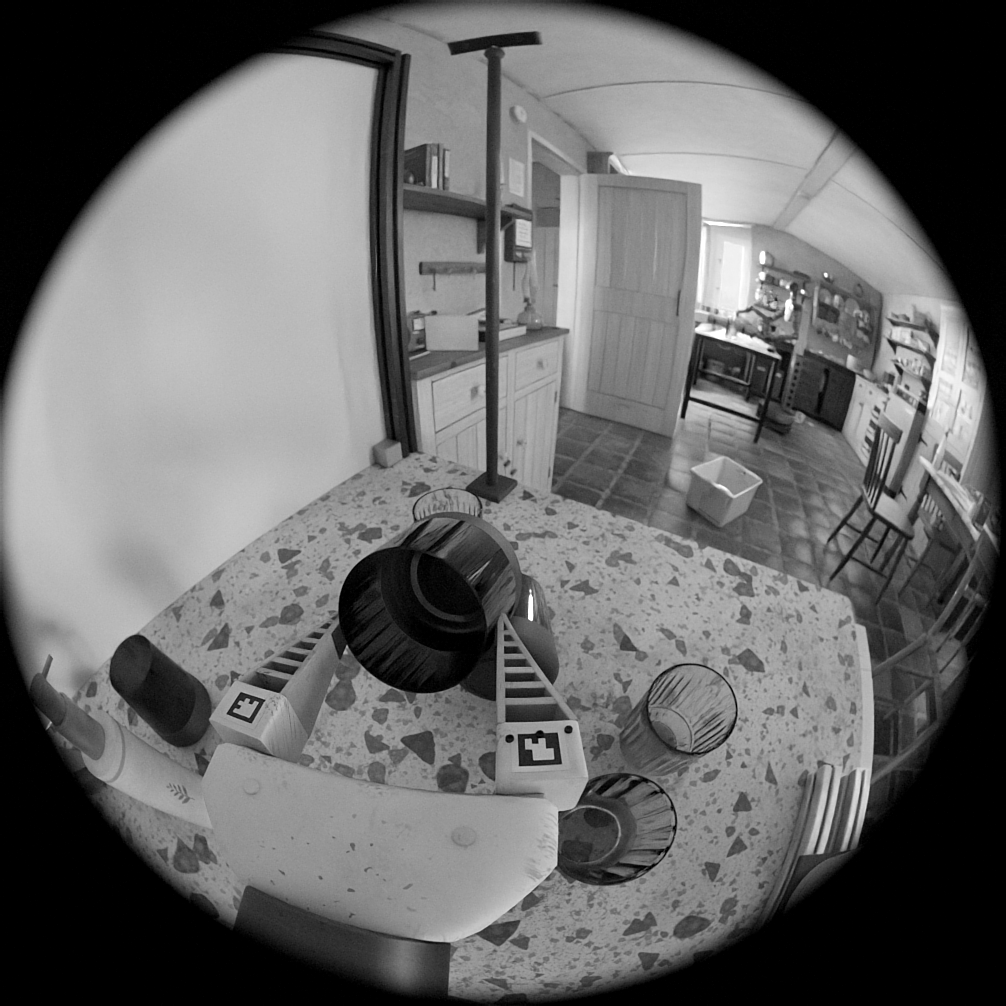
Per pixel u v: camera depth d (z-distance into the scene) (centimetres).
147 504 28.8
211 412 34.4
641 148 161.4
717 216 308.4
